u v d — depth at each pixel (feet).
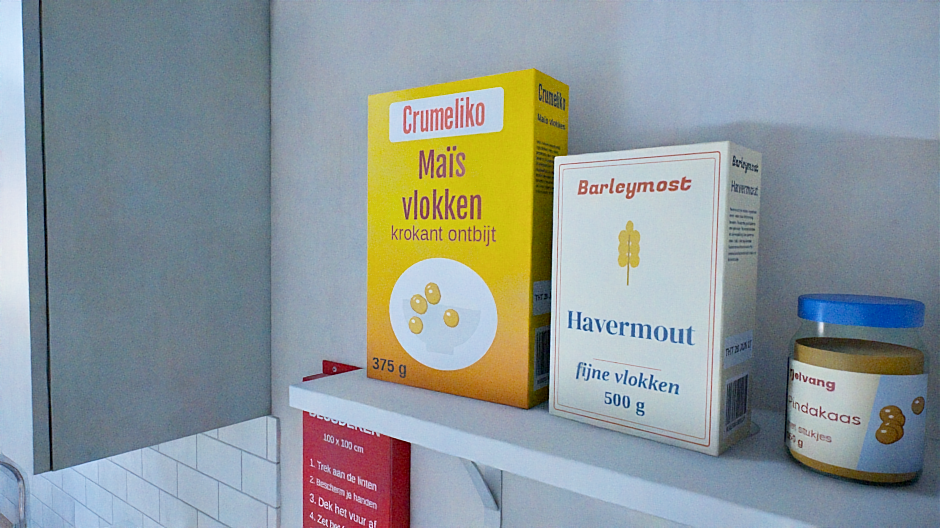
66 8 2.382
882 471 1.170
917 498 1.142
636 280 1.454
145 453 4.105
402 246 1.922
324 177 2.903
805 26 1.647
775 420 1.623
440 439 1.543
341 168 2.826
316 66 2.911
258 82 3.073
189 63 2.785
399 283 1.935
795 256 1.682
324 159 2.899
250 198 3.067
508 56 2.238
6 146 2.426
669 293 1.400
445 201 1.818
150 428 2.718
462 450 1.500
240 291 3.045
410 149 1.889
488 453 1.451
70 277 2.436
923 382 1.177
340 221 2.843
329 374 2.909
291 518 3.161
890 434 1.165
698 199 1.348
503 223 1.706
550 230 1.748
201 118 2.842
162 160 2.707
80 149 2.444
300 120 3.000
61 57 2.376
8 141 2.409
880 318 1.171
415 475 2.603
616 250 1.488
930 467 1.301
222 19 2.904
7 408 2.535
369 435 2.578
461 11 2.364
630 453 1.358
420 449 2.580
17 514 5.813
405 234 1.913
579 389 1.575
